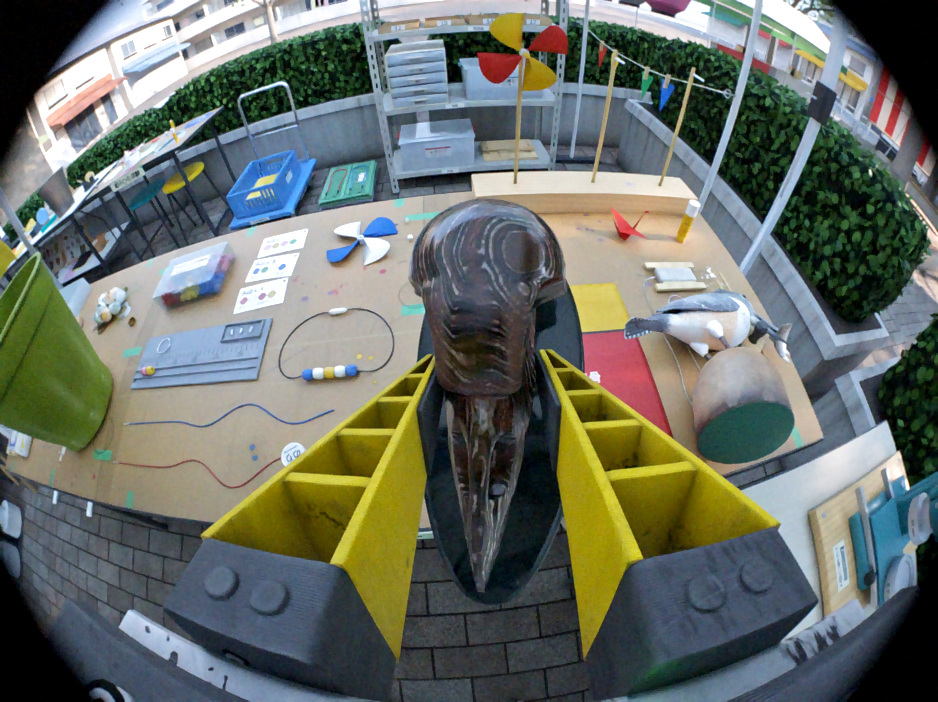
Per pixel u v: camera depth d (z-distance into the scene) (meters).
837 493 0.325
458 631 0.833
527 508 0.122
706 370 0.362
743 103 0.929
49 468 0.369
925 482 0.194
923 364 0.412
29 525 0.796
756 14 0.401
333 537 0.054
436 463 0.128
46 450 0.389
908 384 0.474
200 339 0.510
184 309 0.559
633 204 0.626
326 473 0.061
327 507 0.051
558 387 0.080
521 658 0.780
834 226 0.702
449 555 0.125
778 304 0.997
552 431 0.079
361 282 0.560
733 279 0.547
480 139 2.154
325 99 1.815
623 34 1.547
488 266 0.078
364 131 2.008
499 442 0.097
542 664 0.765
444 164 1.822
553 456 0.078
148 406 0.449
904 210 0.429
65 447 0.369
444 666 0.774
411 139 1.700
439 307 0.081
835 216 0.689
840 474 0.339
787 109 0.729
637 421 0.061
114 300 0.564
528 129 2.106
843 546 0.265
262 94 1.668
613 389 0.443
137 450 0.407
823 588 0.252
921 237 0.419
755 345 0.445
